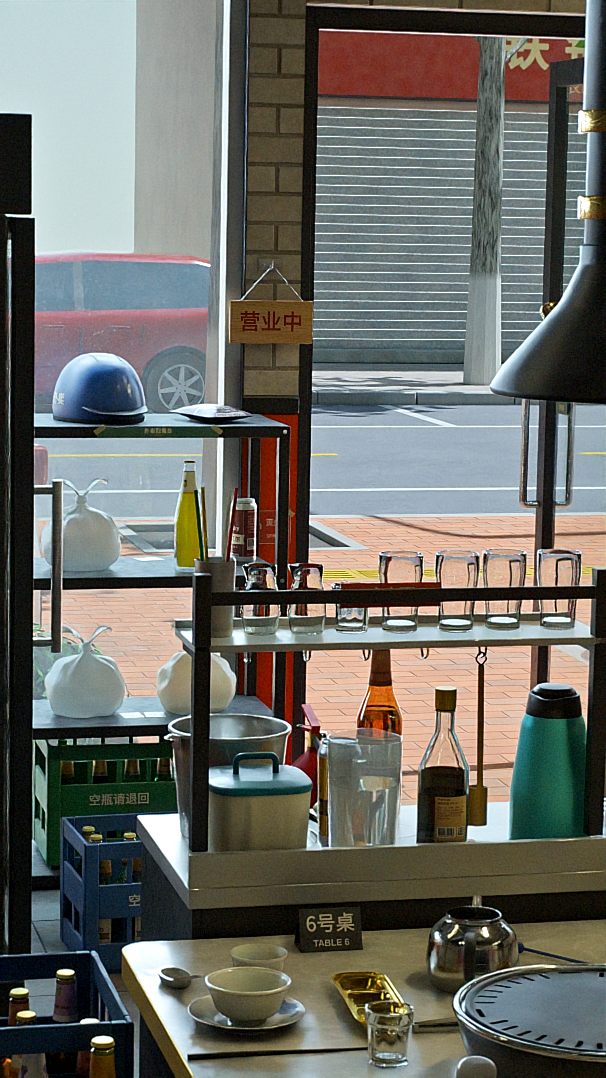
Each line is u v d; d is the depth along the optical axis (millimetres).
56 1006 3927
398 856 3674
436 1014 3292
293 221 6549
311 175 6634
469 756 8339
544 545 8129
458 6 6576
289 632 3699
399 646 3646
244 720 3997
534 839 3729
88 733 6215
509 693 9433
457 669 9904
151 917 3946
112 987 3807
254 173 6507
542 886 3733
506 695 9409
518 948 3565
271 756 3728
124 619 10931
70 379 6210
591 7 2819
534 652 8207
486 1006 2991
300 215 6550
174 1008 3296
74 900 5980
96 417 6169
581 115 2841
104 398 6164
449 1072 3073
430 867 3688
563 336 2815
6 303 4816
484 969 3357
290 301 6537
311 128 6617
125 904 5895
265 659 6688
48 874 6246
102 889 5873
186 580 6221
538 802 3766
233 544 6403
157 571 6287
